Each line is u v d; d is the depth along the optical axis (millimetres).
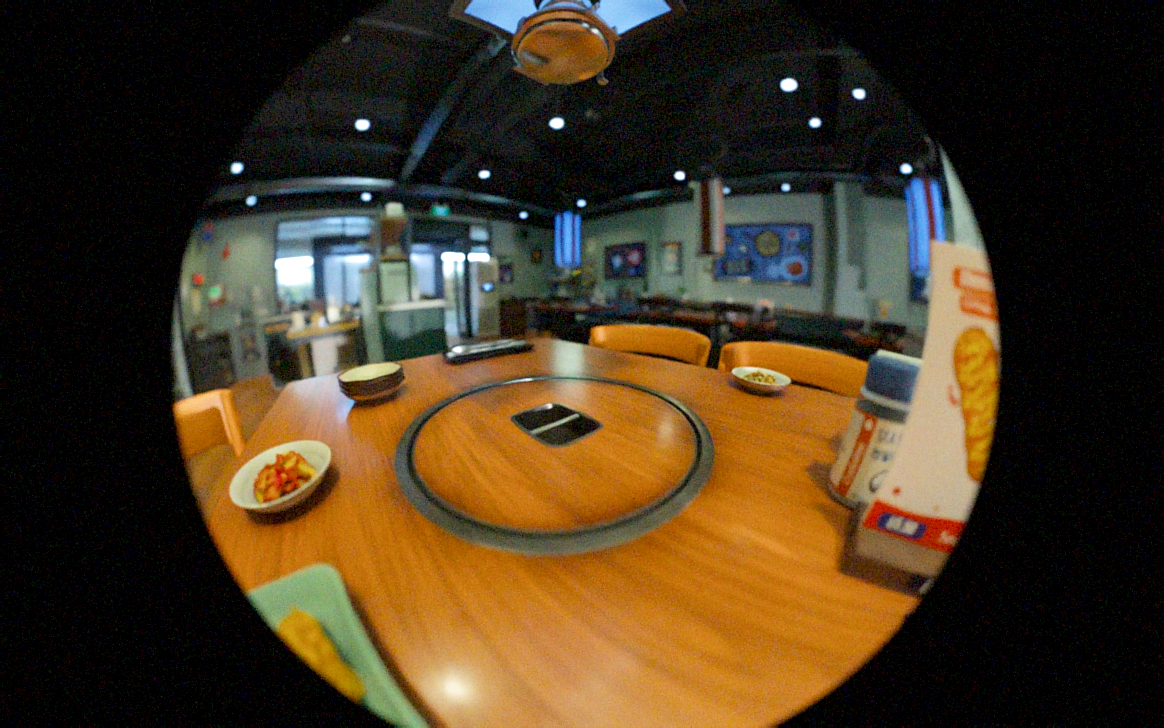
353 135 1937
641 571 132
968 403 53
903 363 122
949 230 1240
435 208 4273
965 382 56
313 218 2725
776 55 894
